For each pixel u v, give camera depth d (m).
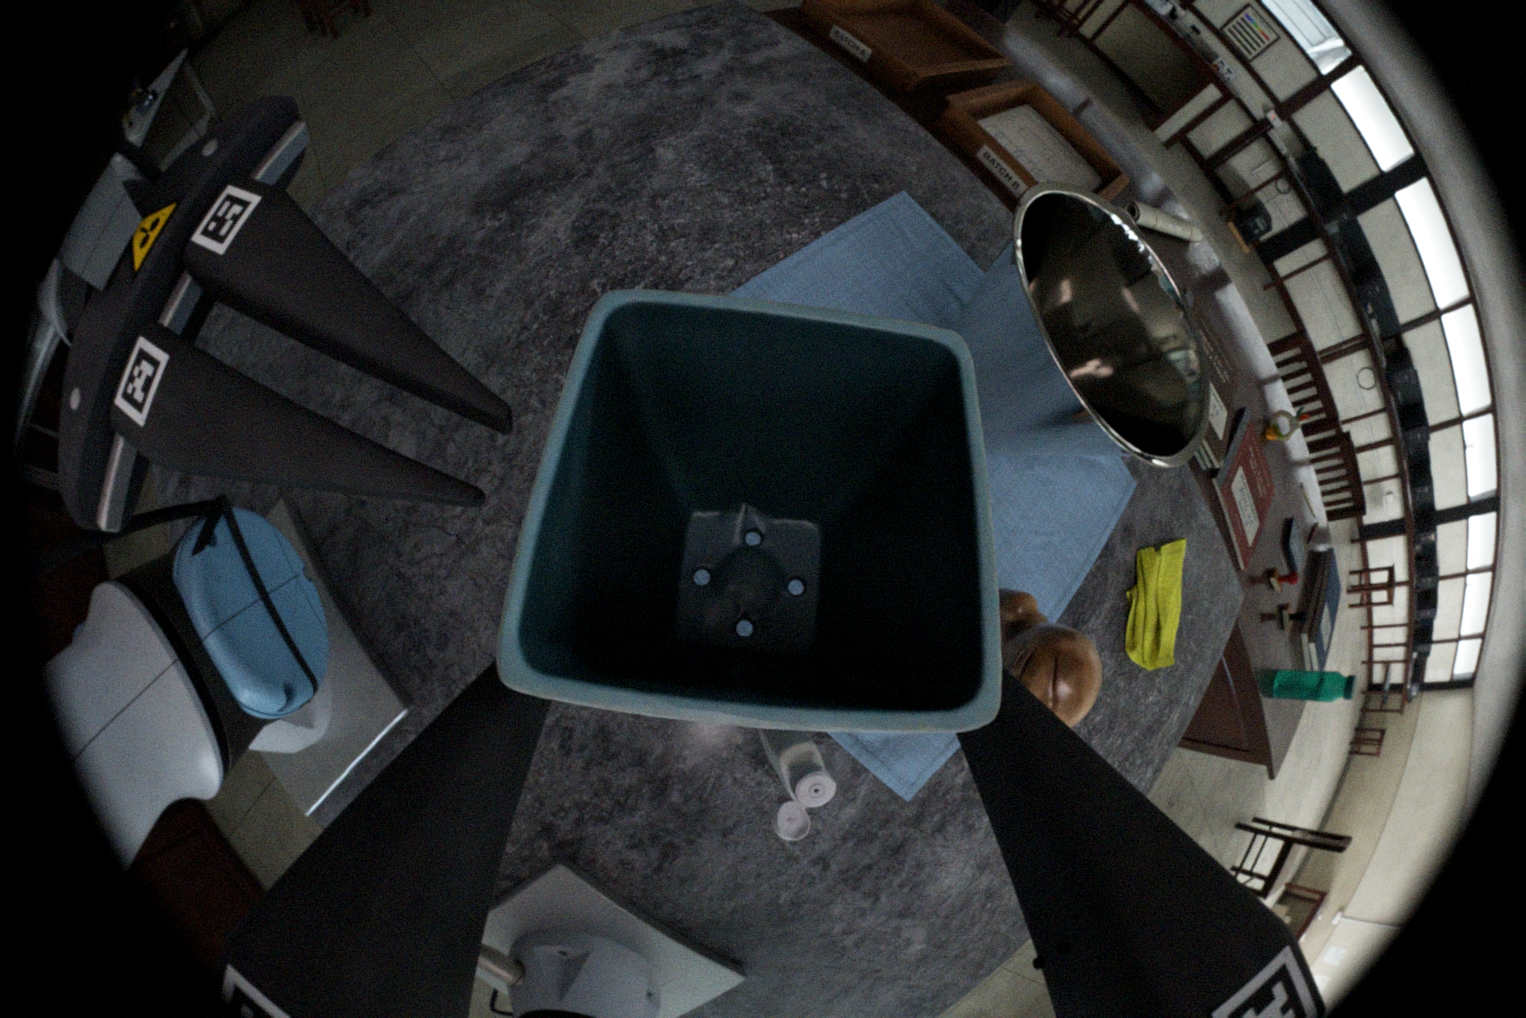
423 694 0.262
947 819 0.333
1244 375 0.728
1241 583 0.615
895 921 0.305
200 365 0.050
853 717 0.072
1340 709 2.221
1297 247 2.178
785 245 0.385
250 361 0.251
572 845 0.266
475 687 0.072
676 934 0.262
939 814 0.333
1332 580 0.714
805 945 0.284
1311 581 0.736
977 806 0.341
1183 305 0.237
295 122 0.064
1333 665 2.135
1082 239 0.259
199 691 0.061
